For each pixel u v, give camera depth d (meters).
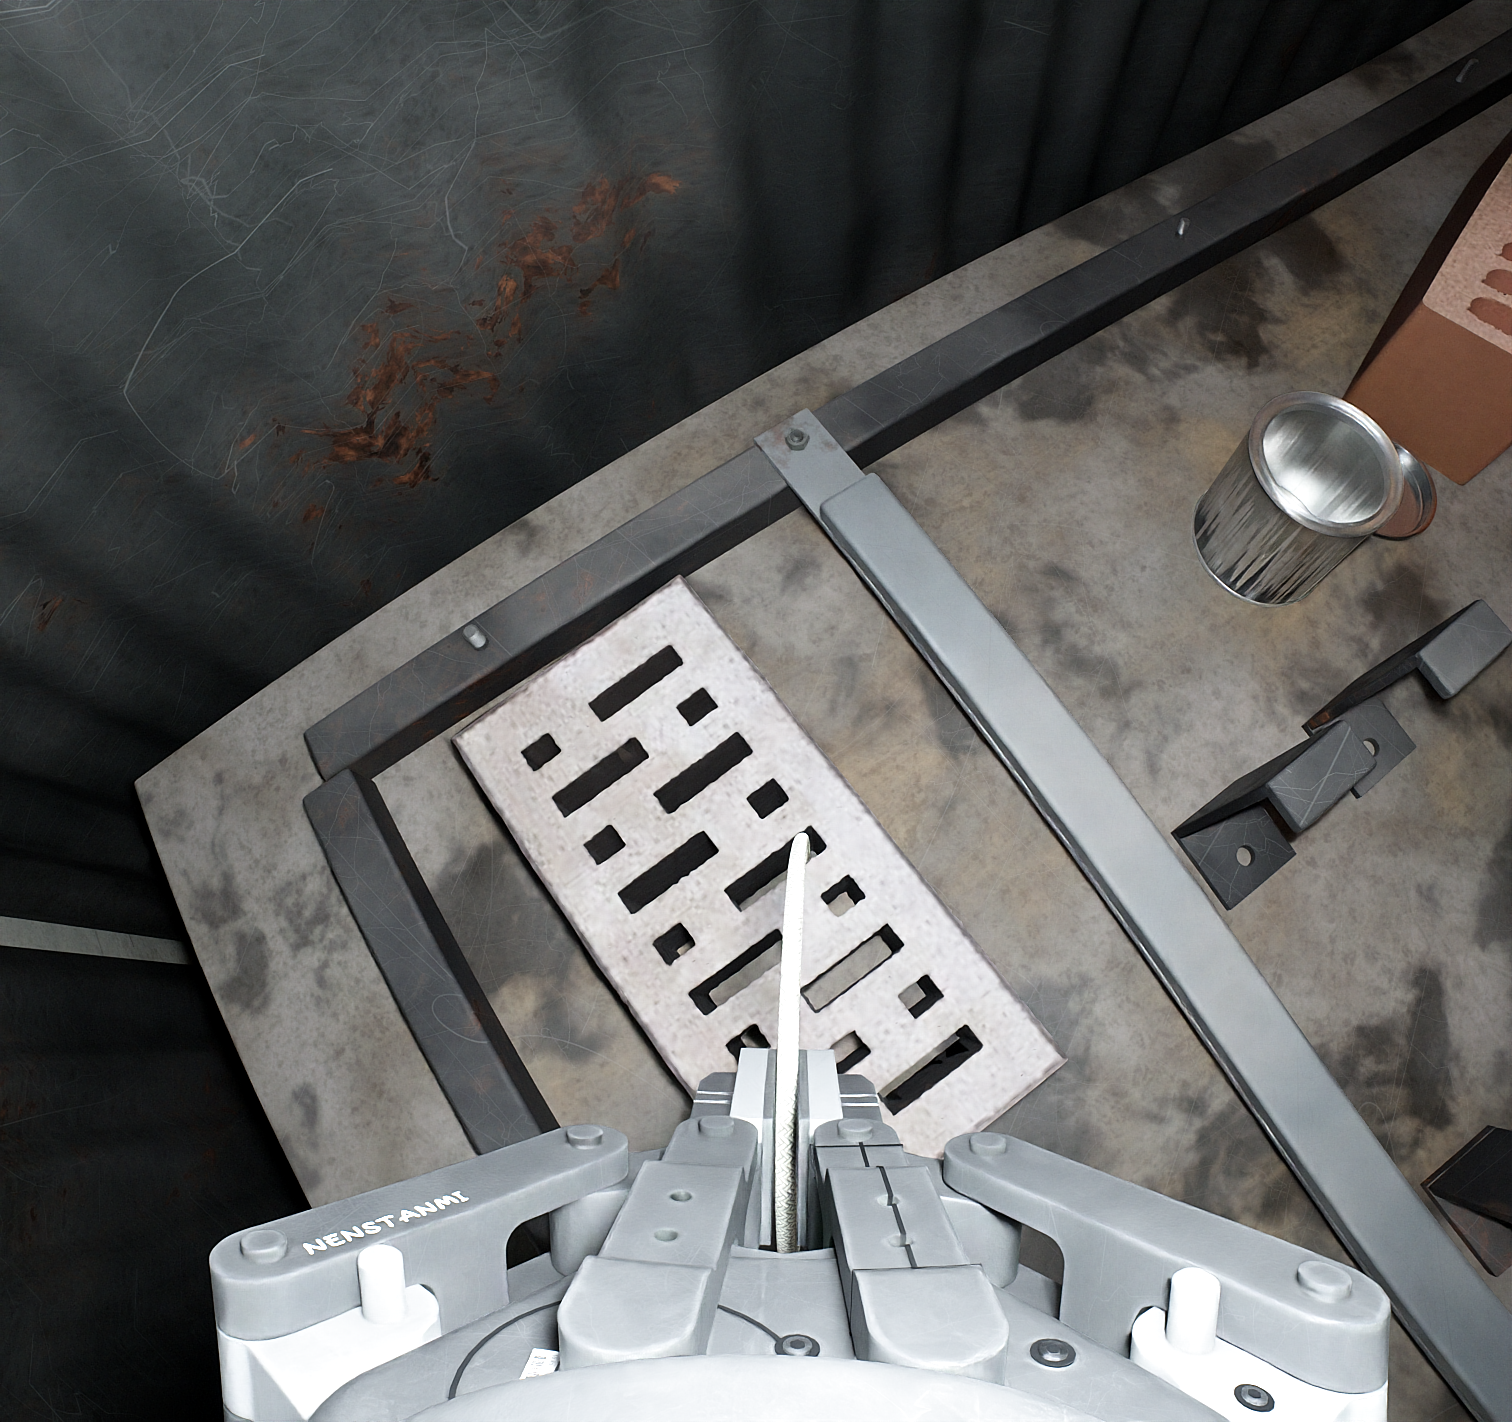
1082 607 0.438
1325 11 0.603
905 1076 0.381
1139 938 0.351
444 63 0.328
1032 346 0.456
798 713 0.436
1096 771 0.365
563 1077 0.395
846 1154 0.118
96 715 0.516
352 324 0.407
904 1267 0.078
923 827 0.414
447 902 0.425
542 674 0.385
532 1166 0.113
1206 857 0.390
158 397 0.365
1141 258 0.465
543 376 0.515
